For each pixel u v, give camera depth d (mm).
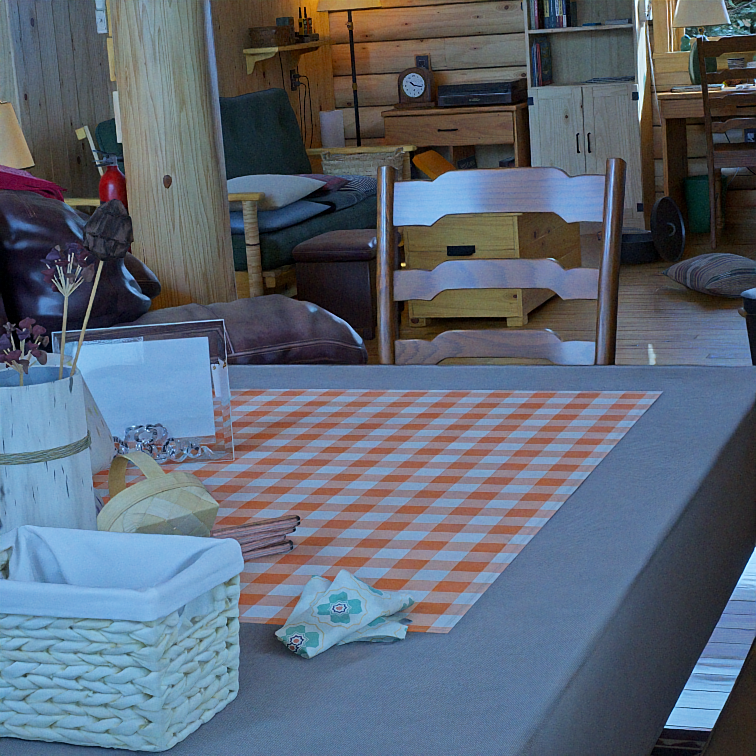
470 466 2373
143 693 1525
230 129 8539
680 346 6881
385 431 2593
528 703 1569
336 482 2342
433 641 1751
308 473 2396
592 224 9999
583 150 9887
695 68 9664
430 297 3346
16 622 1547
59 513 1730
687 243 9442
